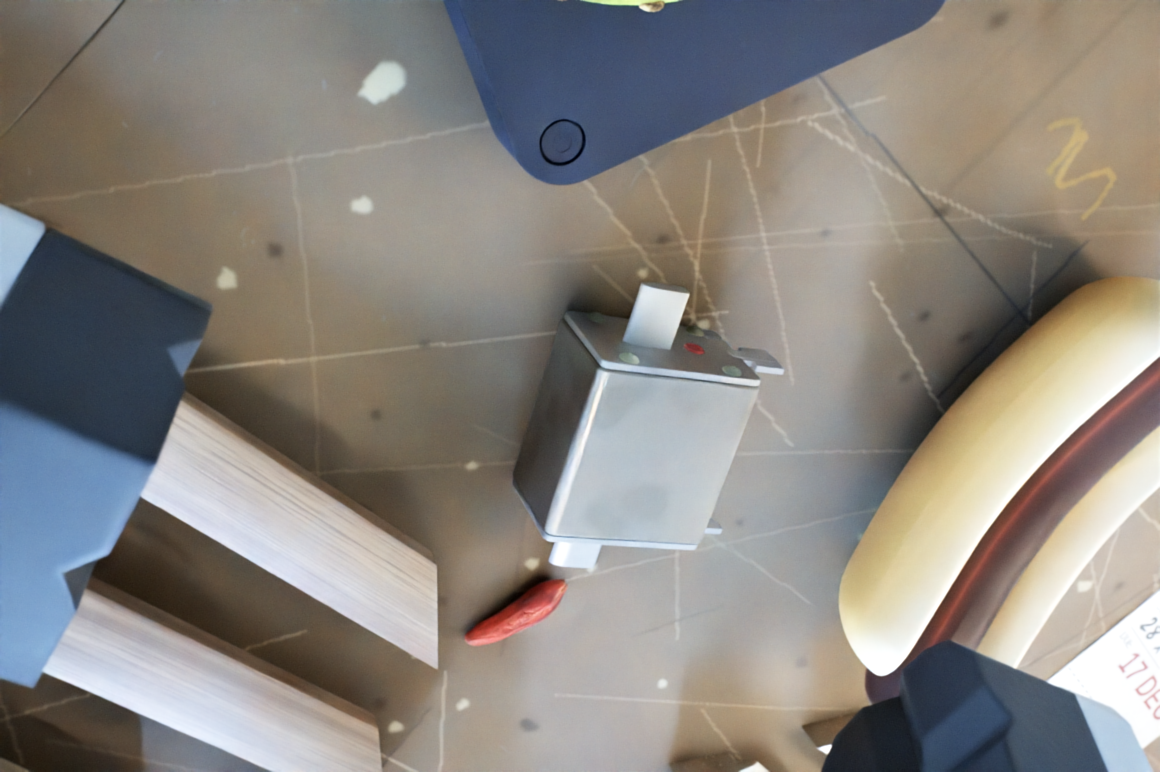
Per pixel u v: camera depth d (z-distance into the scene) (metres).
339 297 0.323
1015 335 0.401
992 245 0.382
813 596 0.425
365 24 0.295
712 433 0.342
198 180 0.299
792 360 0.378
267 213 0.307
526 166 0.303
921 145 0.358
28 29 0.273
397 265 0.324
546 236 0.334
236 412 0.328
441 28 0.301
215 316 0.315
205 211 0.302
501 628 0.380
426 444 0.351
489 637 0.380
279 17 0.288
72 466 0.065
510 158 0.321
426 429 0.349
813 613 0.428
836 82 0.340
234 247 0.309
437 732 0.399
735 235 0.352
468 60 0.301
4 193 0.286
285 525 0.329
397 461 0.350
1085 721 0.095
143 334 0.071
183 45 0.284
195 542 0.342
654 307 0.334
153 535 0.337
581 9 0.290
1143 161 0.386
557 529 0.340
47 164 0.286
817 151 0.348
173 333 0.073
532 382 0.353
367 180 0.312
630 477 0.340
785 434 0.389
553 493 0.338
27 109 0.280
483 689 0.397
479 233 0.327
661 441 0.338
